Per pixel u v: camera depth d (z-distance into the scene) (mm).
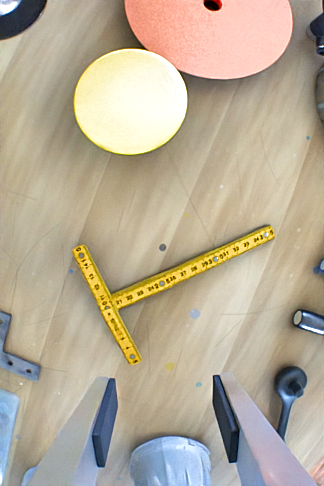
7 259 295
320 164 302
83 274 289
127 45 269
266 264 315
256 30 255
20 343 310
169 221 301
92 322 312
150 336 319
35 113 274
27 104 271
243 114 289
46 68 267
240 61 259
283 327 329
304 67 284
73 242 297
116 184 291
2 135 274
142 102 233
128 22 265
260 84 285
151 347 321
